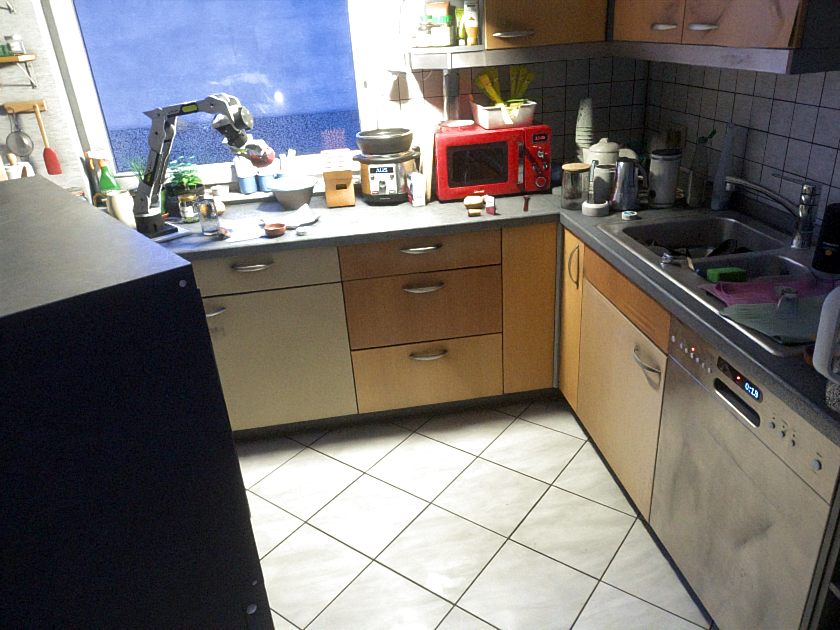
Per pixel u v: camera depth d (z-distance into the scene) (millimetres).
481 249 2362
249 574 919
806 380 1211
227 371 2416
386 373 2520
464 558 1987
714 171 2363
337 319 2394
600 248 1998
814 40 1455
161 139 2149
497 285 2432
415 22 2525
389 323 2432
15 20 2348
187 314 746
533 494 2231
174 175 2542
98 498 740
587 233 2094
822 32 1450
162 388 752
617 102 2789
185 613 867
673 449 1717
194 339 760
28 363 651
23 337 641
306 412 2540
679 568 1765
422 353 2506
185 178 2513
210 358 781
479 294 2437
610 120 2818
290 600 1884
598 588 1852
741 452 1404
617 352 2010
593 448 2442
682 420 1649
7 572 698
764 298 1538
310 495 2301
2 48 2310
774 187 2048
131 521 776
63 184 2604
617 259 1882
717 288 1592
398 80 2623
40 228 914
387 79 2614
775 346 1328
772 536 1329
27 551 705
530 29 2314
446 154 2447
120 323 699
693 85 2432
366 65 2582
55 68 2459
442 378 2566
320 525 2159
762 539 1365
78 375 686
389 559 2003
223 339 2360
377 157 2489
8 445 661
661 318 1696
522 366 2598
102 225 907
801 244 1807
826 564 1183
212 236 2322
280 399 2499
